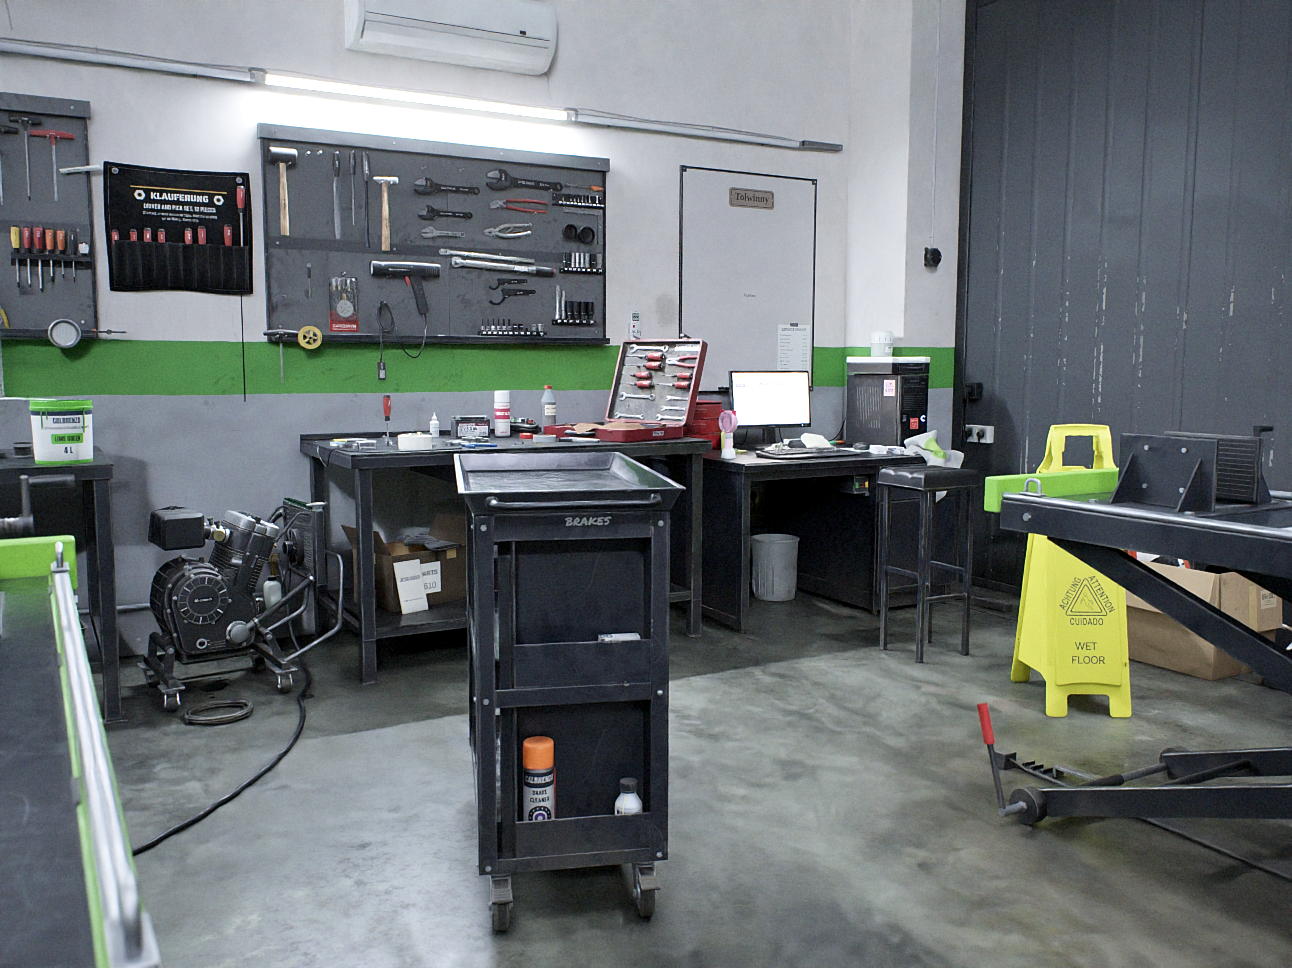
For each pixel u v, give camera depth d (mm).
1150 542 2428
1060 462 3704
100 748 944
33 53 3955
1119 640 3646
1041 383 5304
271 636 3902
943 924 2300
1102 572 2655
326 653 4396
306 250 4521
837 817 2836
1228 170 4436
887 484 4363
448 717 3617
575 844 2269
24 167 4002
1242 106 4370
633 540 2311
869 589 5096
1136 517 2463
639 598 2327
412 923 2298
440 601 4407
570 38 5031
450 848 2650
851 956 2176
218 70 4256
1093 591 3661
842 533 5252
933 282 5658
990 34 5468
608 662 2241
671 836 2720
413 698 3818
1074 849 2655
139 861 2577
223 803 2914
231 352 4435
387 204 4643
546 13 4746
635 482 2634
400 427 4810
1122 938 2247
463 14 4566
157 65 4150
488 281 4923
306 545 4014
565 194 5065
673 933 2261
